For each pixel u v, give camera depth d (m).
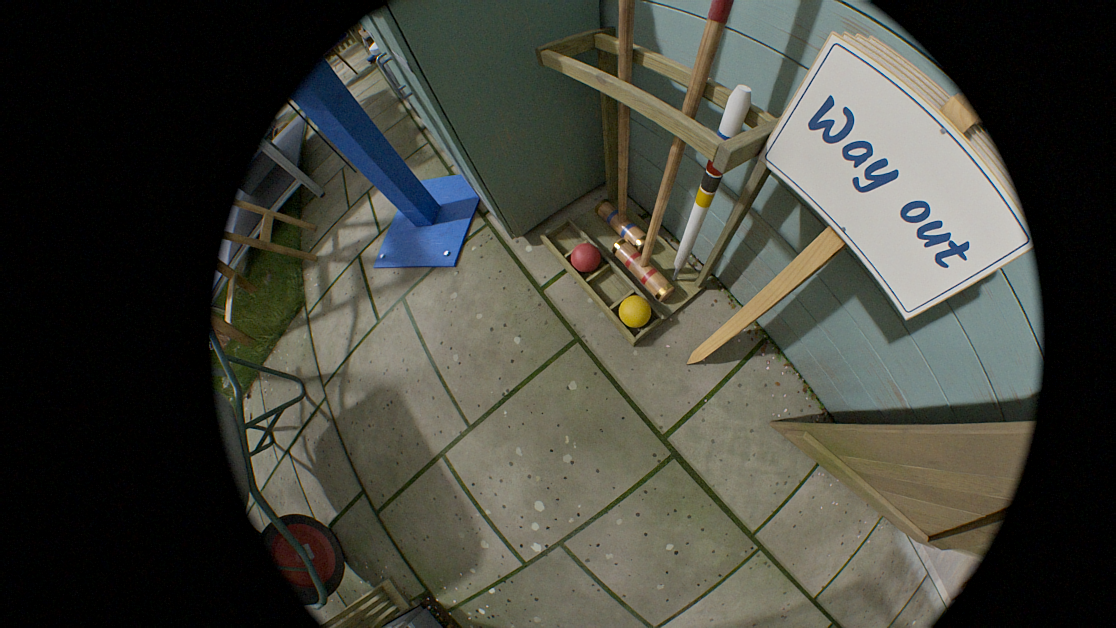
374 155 0.554
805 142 0.245
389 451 0.742
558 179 0.786
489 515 0.712
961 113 0.101
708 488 0.746
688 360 0.802
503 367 0.822
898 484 0.426
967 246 0.156
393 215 0.975
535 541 0.698
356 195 1.027
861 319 0.487
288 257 0.887
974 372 0.279
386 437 0.753
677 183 0.718
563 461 0.761
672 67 0.327
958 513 0.295
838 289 0.501
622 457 0.767
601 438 0.778
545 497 0.733
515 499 0.728
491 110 0.453
